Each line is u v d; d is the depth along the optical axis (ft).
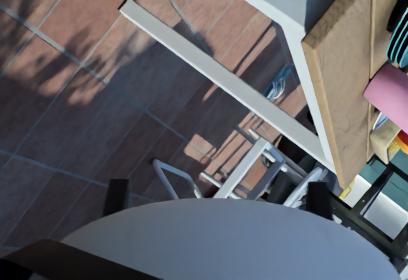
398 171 15.562
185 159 10.806
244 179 15.161
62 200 7.924
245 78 10.623
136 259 0.382
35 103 6.054
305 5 2.269
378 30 2.739
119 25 6.397
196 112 9.809
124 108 7.725
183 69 8.394
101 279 0.338
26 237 7.724
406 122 3.357
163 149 9.680
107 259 0.388
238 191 15.447
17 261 0.386
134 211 0.427
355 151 4.791
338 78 2.712
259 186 11.207
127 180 0.525
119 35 6.526
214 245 0.387
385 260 0.443
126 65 7.069
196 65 6.036
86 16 5.815
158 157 9.723
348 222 14.649
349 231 0.443
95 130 7.468
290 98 13.808
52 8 5.316
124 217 0.422
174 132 9.600
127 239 0.398
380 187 15.229
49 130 6.598
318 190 0.527
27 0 4.975
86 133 7.329
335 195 17.381
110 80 6.993
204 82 9.285
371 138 4.775
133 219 0.416
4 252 7.475
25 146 6.400
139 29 6.781
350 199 18.834
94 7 5.825
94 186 8.464
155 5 6.718
